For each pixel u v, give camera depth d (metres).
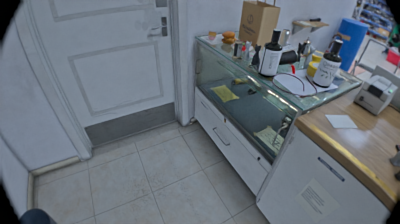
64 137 1.389
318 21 1.980
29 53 0.948
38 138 1.277
